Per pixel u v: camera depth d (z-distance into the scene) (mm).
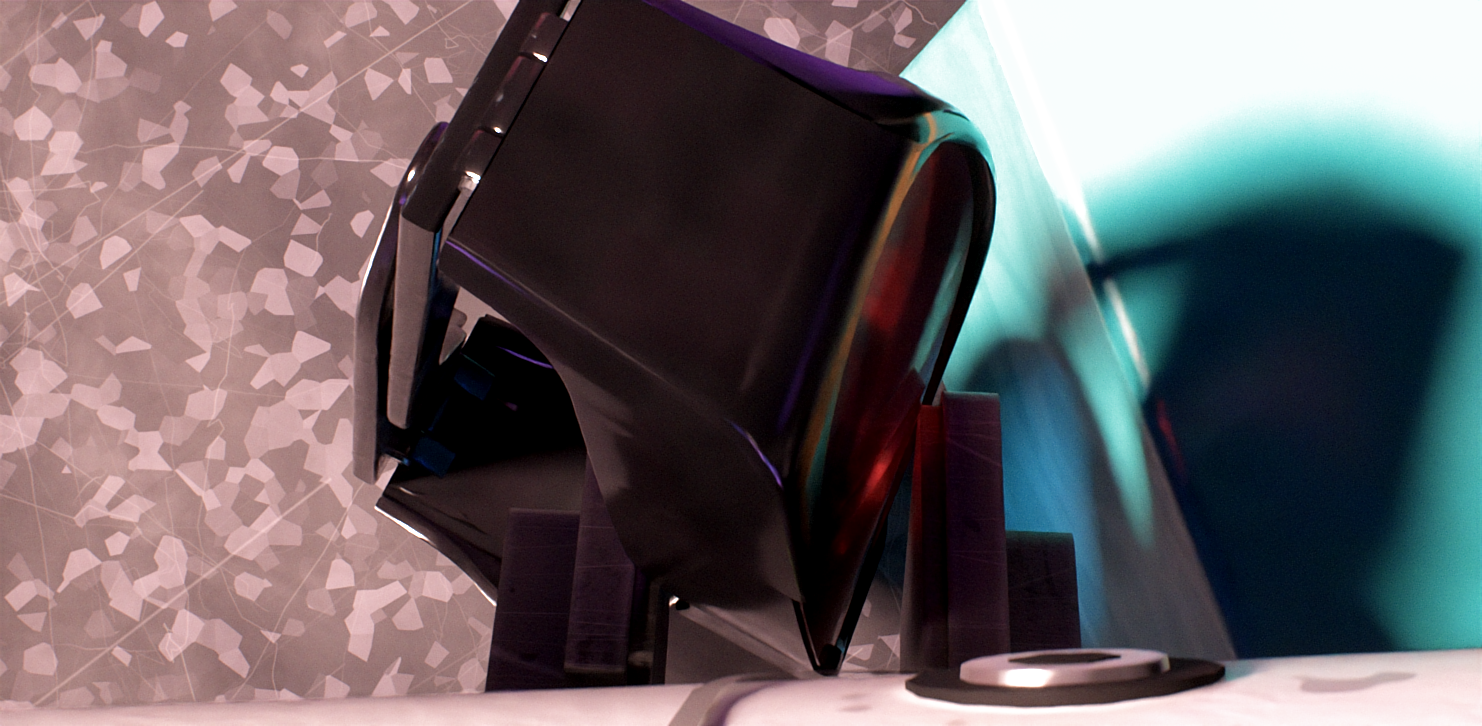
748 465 237
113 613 421
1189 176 338
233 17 430
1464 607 338
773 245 237
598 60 235
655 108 235
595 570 271
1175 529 341
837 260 240
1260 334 338
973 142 258
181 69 428
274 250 427
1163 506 342
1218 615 337
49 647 419
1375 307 340
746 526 244
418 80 432
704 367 234
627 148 235
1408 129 342
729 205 236
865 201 241
